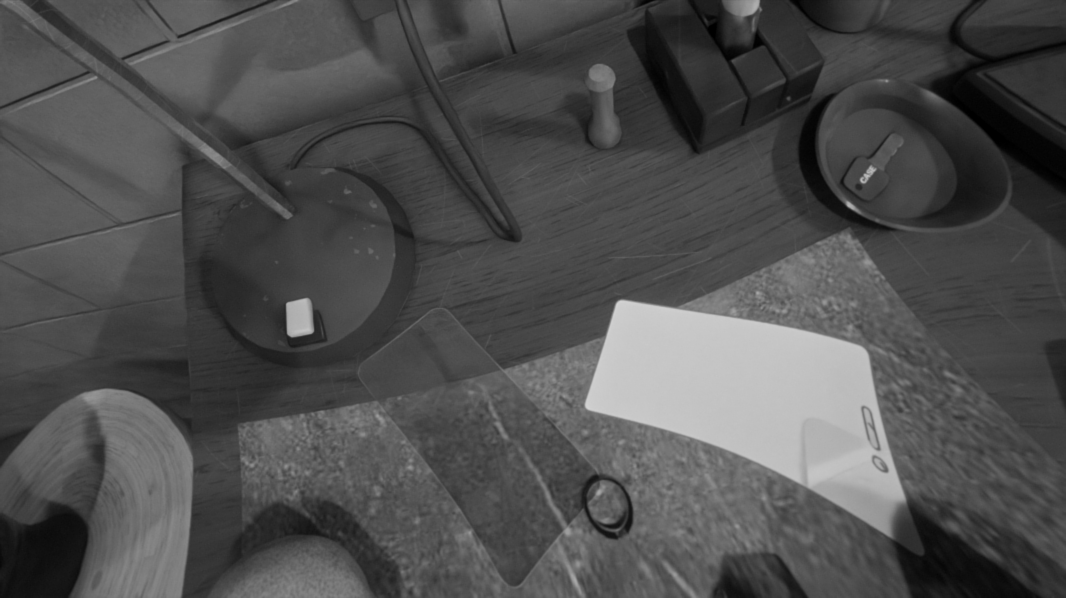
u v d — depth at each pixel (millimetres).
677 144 379
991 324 261
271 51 429
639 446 268
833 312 278
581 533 252
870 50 367
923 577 227
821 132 326
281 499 297
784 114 364
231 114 469
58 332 778
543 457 278
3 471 611
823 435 249
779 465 248
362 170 438
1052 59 299
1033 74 296
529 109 431
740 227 329
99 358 893
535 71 449
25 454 615
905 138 318
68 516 545
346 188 404
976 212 273
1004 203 271
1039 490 235
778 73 333
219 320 387
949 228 269
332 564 238
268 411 336
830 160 328
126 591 510
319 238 377
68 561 521
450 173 410
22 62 388
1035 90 291
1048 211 283
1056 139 279
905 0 379
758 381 270
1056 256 272
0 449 1217
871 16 363
